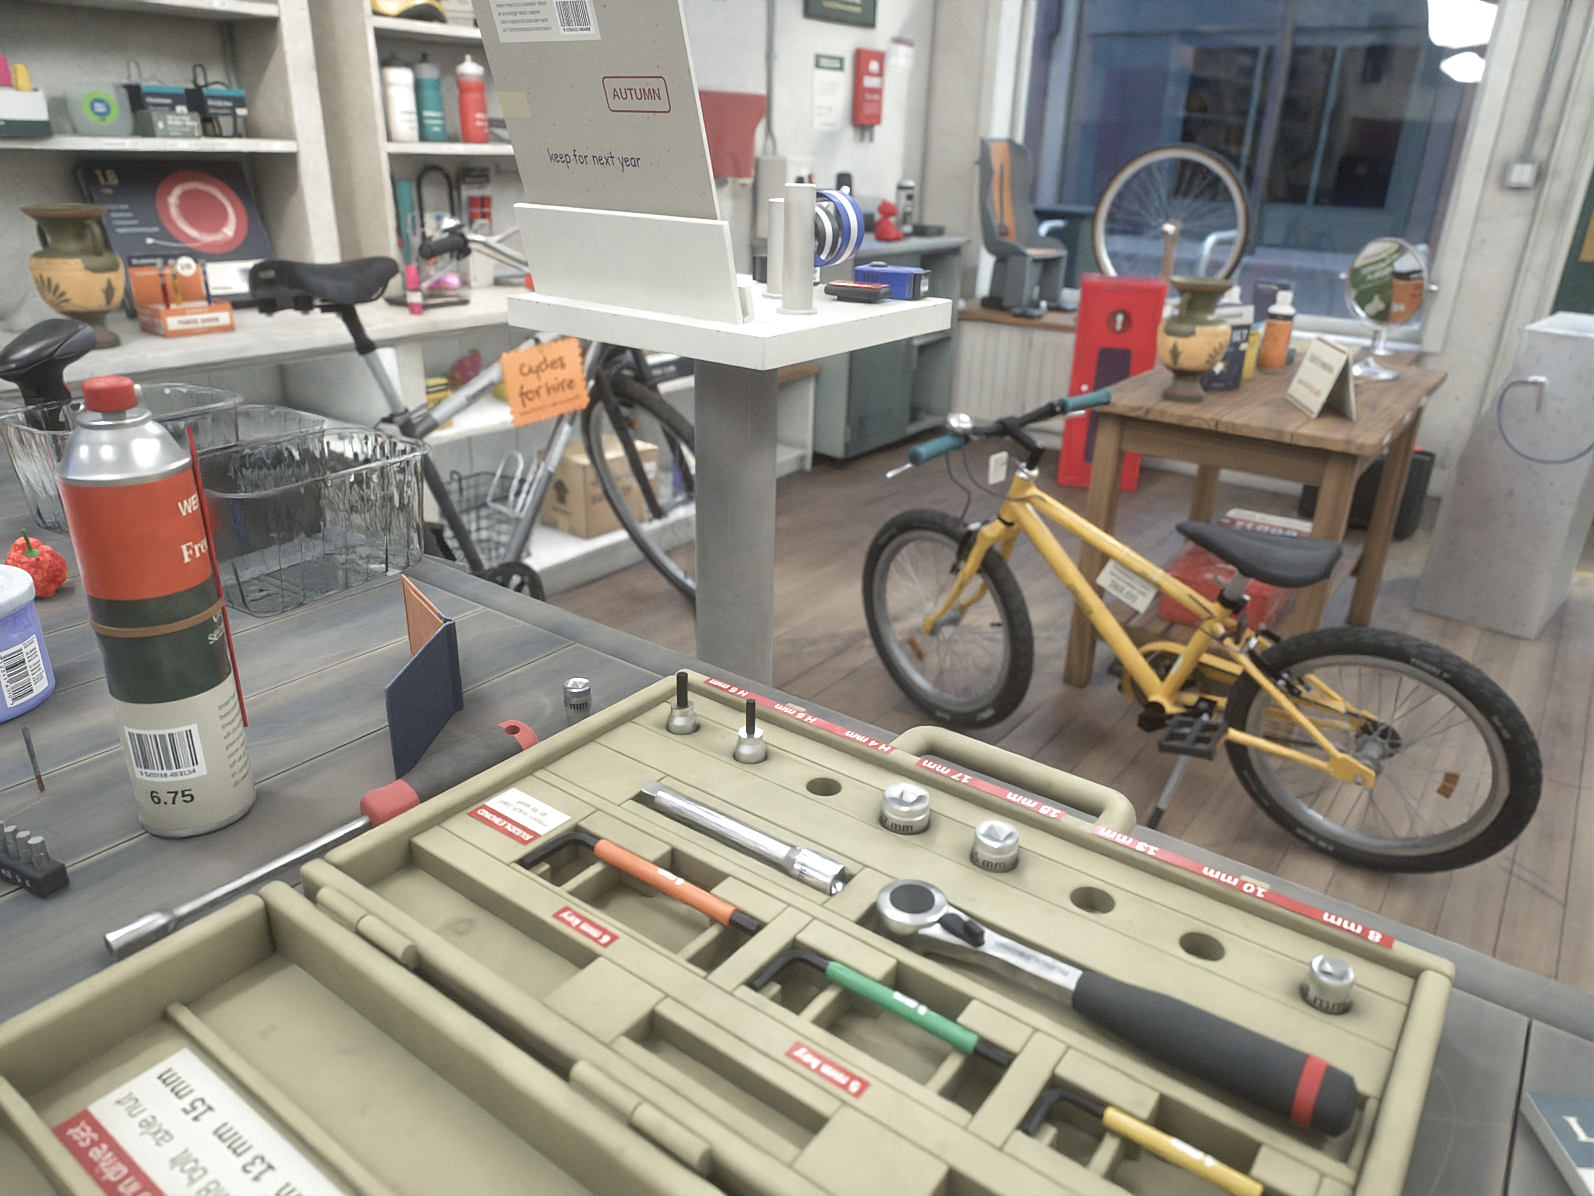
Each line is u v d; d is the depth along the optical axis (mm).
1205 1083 418
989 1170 370
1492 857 2090
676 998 440
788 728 642
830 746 626
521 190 3335
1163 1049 416
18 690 683
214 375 2732
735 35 3927
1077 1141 408
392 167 2976
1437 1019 432
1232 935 486
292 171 2570
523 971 471
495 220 3287
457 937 489
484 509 3495
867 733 700
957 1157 375
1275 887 566
